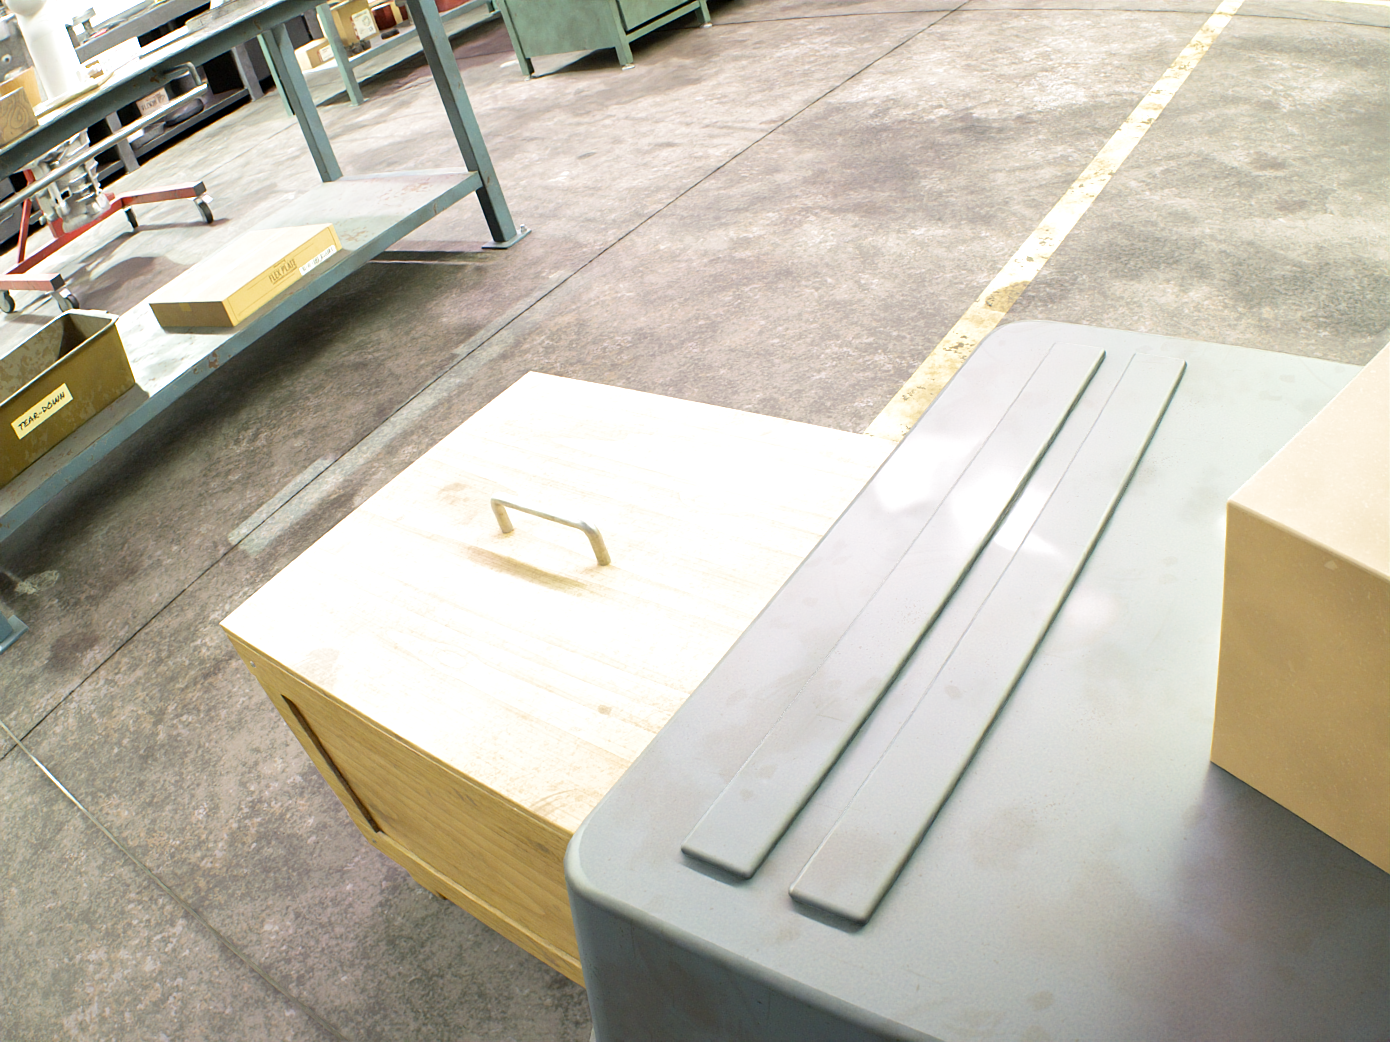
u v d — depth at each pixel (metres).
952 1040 0.407
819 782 0.530
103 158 6.273
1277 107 2.508
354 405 2.404
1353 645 0.362
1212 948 0.401
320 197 3.098
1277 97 2.563
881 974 0.441
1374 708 0.365
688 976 0.493
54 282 3.742
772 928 0.474
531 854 0.893
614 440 1.166
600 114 3.771
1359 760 0.384
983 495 0.660
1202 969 0.395
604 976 0.550
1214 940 0.404
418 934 1.239
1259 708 0.426
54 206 3.940
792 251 2.429
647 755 0.577
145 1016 1.210
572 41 4.301
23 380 2.386
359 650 0.998
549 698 0.885
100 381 2.235
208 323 2.457
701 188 2.892
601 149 3.417
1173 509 0.613
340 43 5.113
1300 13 3.140
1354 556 0.346
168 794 1.541
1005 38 3.431
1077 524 0.618
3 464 2.091
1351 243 1.898
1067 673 0.543
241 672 1.737
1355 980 0.365
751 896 0.491
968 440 0.718
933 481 0.694
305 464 2.248
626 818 0.546
